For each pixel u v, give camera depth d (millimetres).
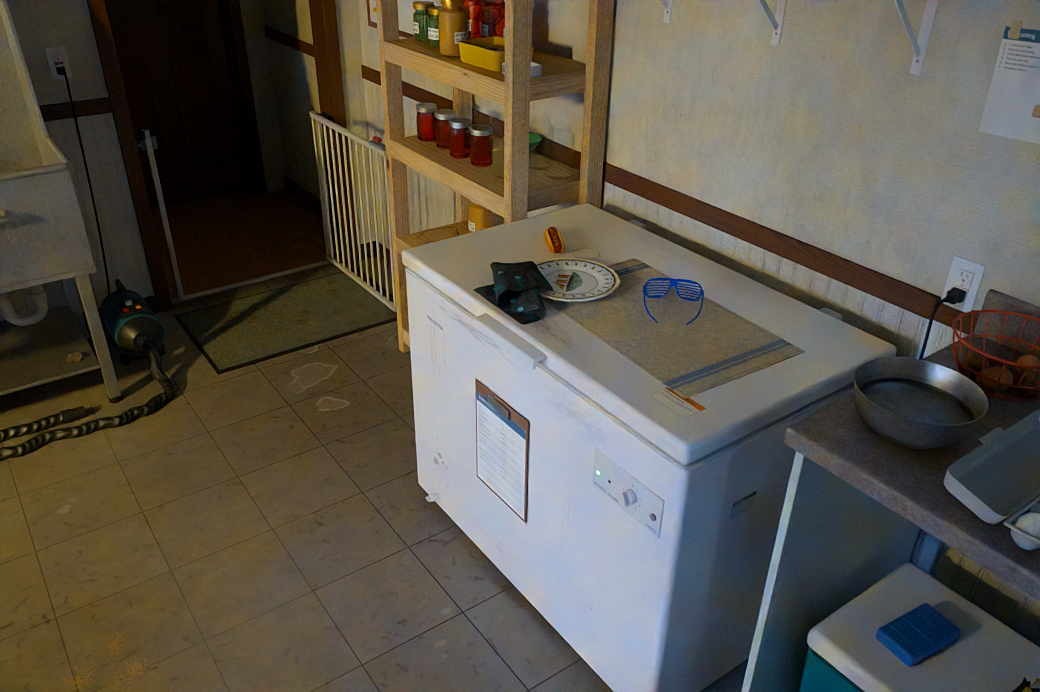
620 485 1754
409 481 2778
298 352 3488
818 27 1921
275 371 3358
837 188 2001
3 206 2640
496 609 2310
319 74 3846
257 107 4861
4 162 3122
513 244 2339
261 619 2272
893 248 1926
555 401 1877
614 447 1739
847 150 1951
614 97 2544
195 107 4746
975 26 1644
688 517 1651
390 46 2833
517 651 2189
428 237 3227
